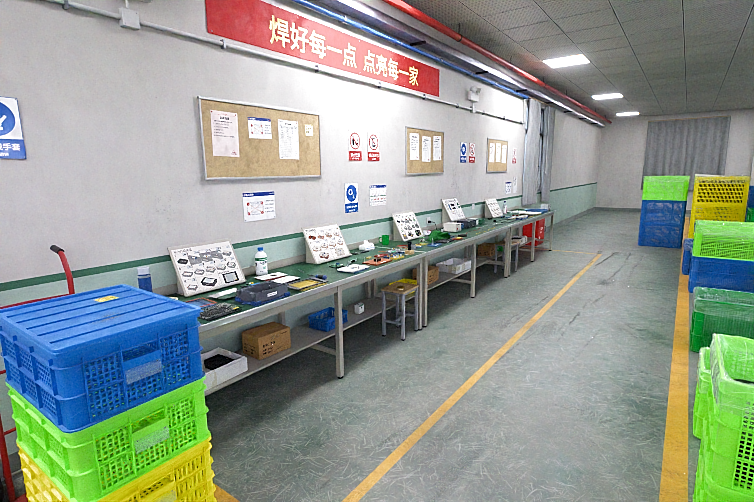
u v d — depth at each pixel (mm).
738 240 4789
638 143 14258
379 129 4354
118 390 1349
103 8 2264
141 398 1411
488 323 4215
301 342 3266
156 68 2513
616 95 9898
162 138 2580
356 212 4175
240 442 2410
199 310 1544
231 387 3031
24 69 2023
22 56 2013
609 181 14926
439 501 1958
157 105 2538
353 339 3864
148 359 1408
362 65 4034
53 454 1377
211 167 2849
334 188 3881
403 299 3747
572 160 11631
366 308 4053
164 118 2579
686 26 5130
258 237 3235
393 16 4368
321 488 2050
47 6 2071
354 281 3160
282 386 3034
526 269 6458
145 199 2532
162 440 1604
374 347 3682
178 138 2660
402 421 2588
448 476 2117
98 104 2287
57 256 2200
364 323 4267
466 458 2247
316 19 3509
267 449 2345
